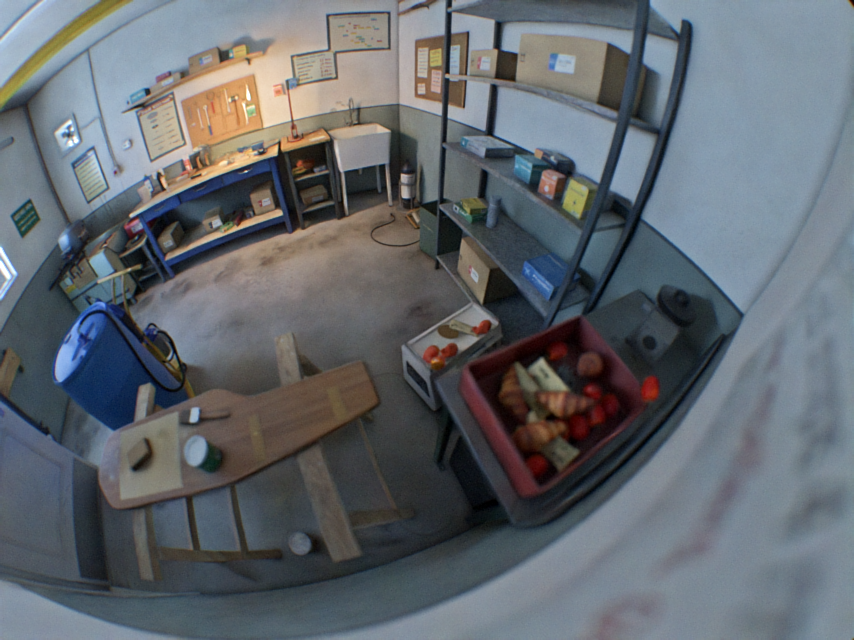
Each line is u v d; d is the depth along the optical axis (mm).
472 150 1404
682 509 111
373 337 1853
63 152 869
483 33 1161
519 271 1407
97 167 1318
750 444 92
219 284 2204
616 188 985
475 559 433
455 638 135
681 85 472
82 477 748
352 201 3124
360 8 1611
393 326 1915
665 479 217
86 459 958
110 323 788
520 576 228
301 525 1090
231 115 1930
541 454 615
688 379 601
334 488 641
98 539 596
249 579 845
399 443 1409
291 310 1999
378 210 2960
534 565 242
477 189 2002
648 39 457
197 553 563
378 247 2498
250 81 1769
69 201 1248
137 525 426
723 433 149
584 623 71
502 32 1044
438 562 574
